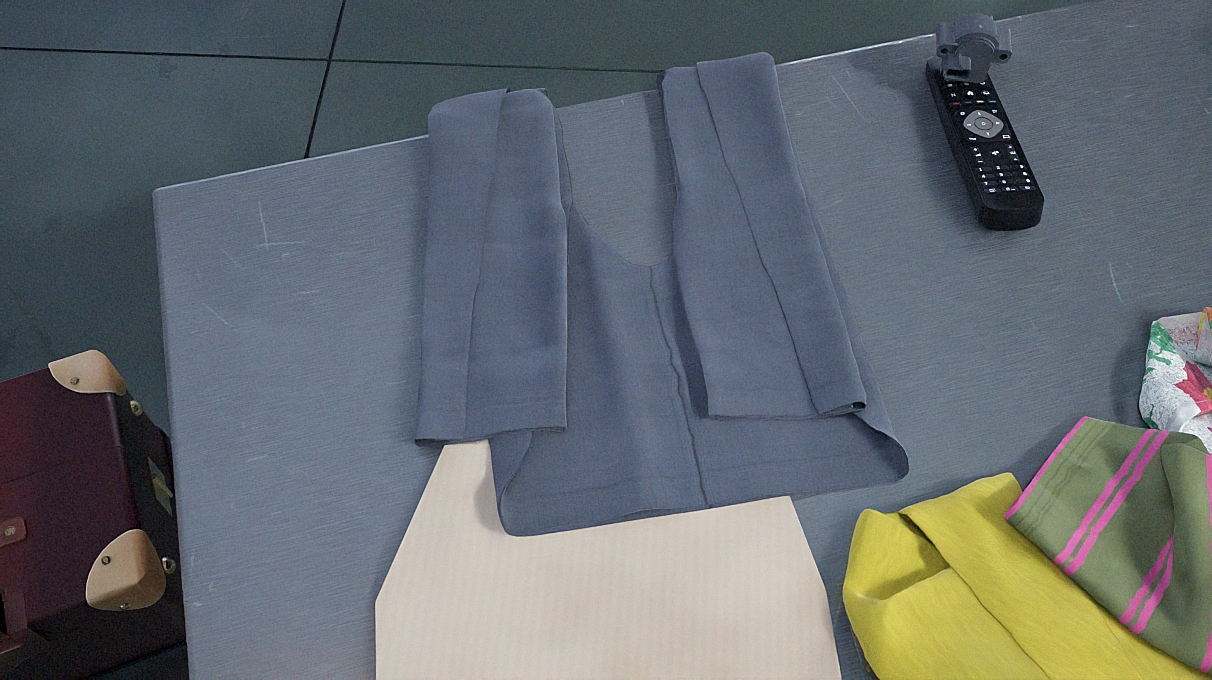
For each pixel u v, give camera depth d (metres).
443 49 2.084
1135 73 0.949
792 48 2.091
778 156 0.878
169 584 0.913
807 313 0.804
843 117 0.920
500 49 2.085
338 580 0.706
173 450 0.755
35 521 0.879
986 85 0.914
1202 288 0.830
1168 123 0.918
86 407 0.934
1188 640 0.654
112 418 0.930
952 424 0.768
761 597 0.695
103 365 0.955
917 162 0.894
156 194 0.873
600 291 0.813
